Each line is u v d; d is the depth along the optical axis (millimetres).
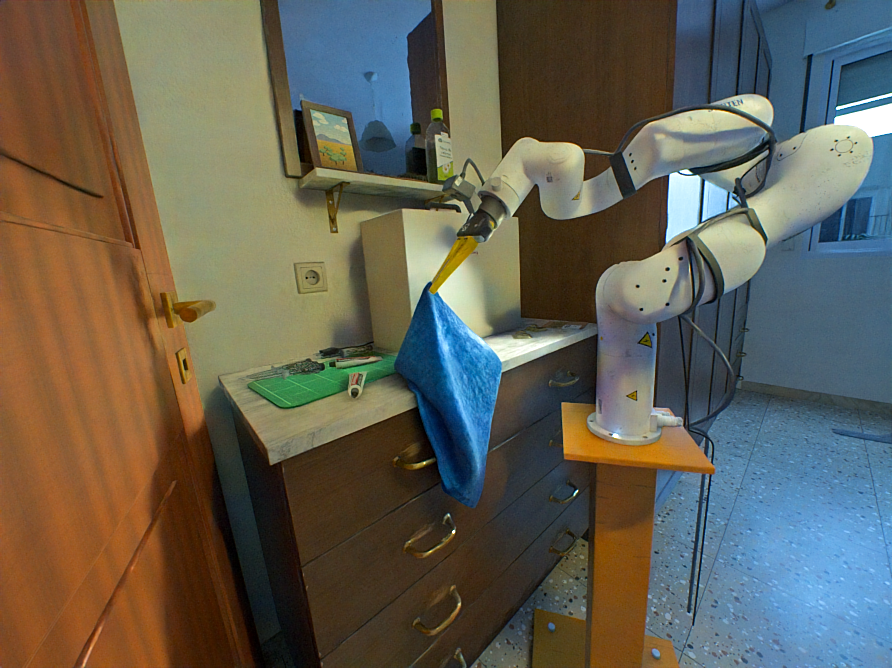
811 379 2159
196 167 697
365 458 514
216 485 551
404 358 575
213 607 471
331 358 828
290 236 836
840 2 1792
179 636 345
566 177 523
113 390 294
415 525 599
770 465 1567
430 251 784
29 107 247
